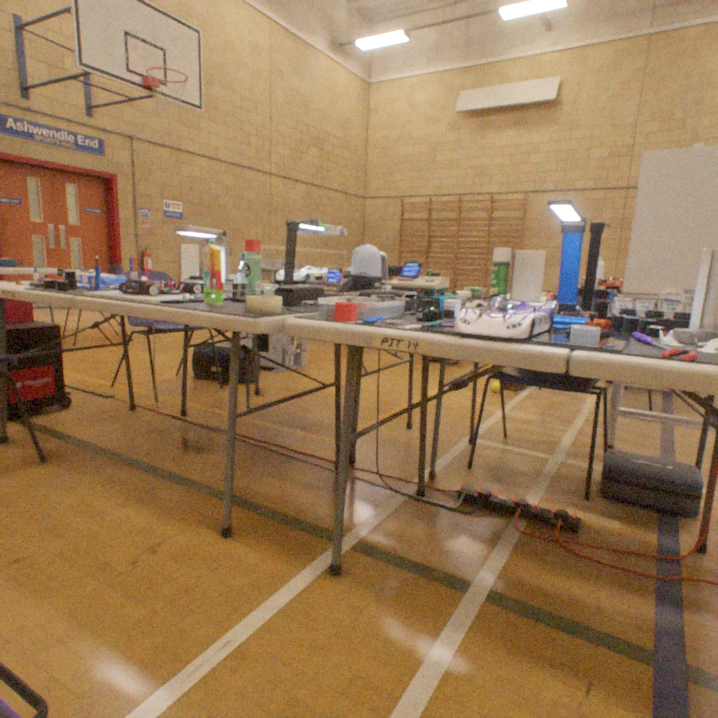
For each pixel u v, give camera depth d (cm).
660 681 114.6
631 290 245.5
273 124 1119.7
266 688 108.0
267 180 1126.2
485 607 136.2
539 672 115.4
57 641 119.0
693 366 92.7
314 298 181.7
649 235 238.7
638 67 1098.5
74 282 208.9
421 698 107.0
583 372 100.9
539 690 110.5
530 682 112.5
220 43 969.5
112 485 198.5
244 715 101.6
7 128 686.8
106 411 290.0
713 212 225.7
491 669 115.5
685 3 1044.0
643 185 237.0
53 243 766.6
